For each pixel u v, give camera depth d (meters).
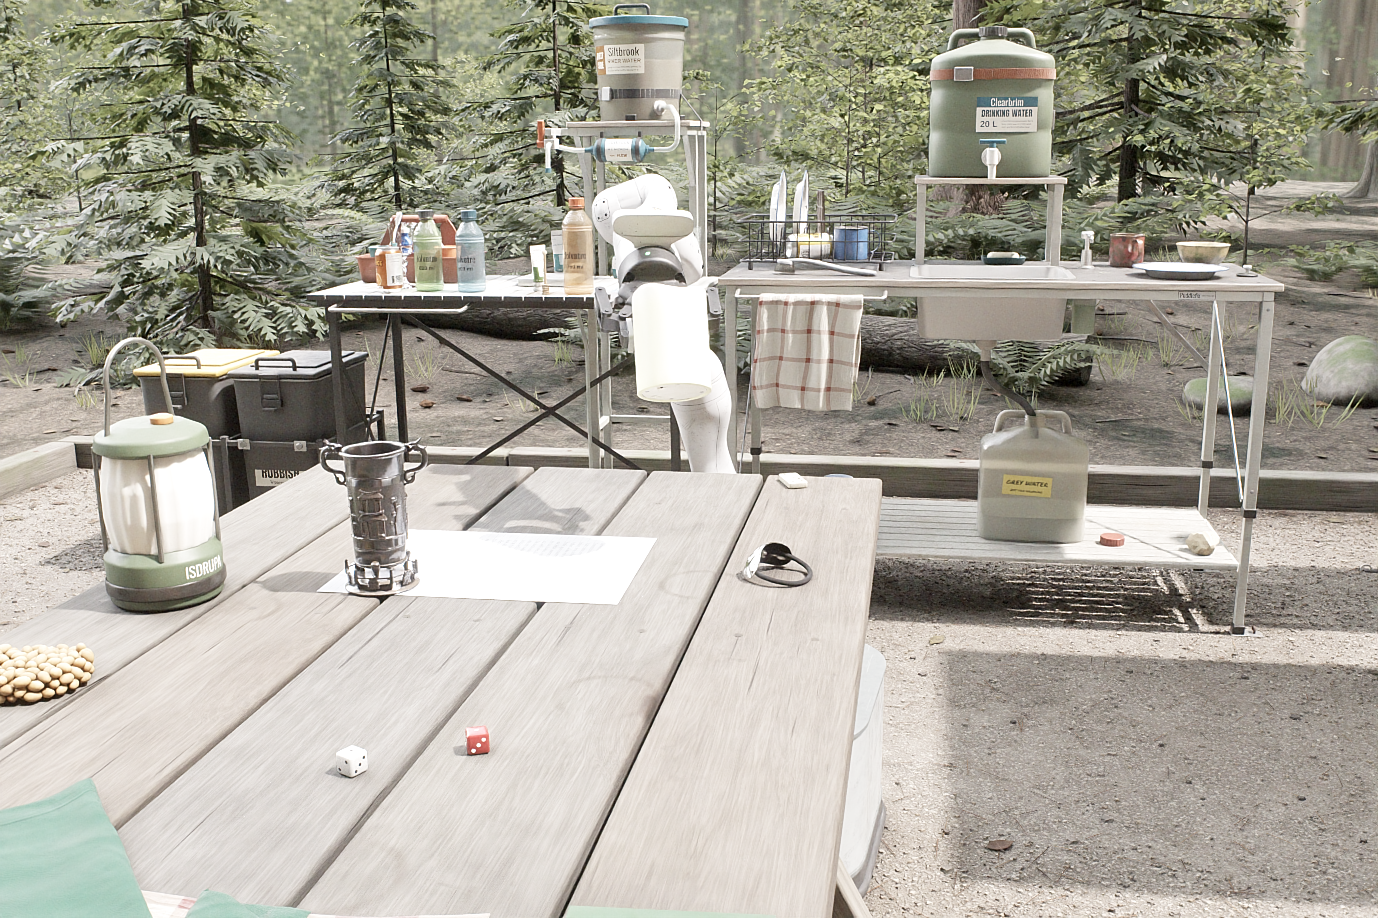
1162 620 3.245
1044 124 3.270
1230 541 3.874
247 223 7.061
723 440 2.065
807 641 1.126
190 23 6.428
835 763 0.904
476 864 0.780
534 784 0.878
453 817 0.835
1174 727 2.652
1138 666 2.964
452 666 1.078
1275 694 2.802
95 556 3.827
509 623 1.174
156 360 6.583
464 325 7.543
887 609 3.345
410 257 3.538
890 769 2.492
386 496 1.234
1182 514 3.536
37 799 0.858
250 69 6.813
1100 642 3.108
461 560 1.350
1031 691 2.837
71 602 1.234
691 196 3.633
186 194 6.488
